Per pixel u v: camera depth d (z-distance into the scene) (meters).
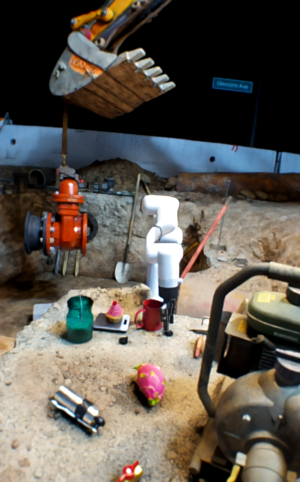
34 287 3.402
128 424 0.643
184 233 3.811
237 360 0.605
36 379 0.696
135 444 0.591
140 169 5.076
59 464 0.523
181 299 2.240
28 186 4.369
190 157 5.362
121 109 2.278
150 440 0.604
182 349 0.956
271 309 0.563
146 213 1.202
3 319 2.653
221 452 0.522
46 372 0.721
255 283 2.342
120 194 3.816
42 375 0.709
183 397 0.744
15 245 3.498
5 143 5.016
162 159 5.322
